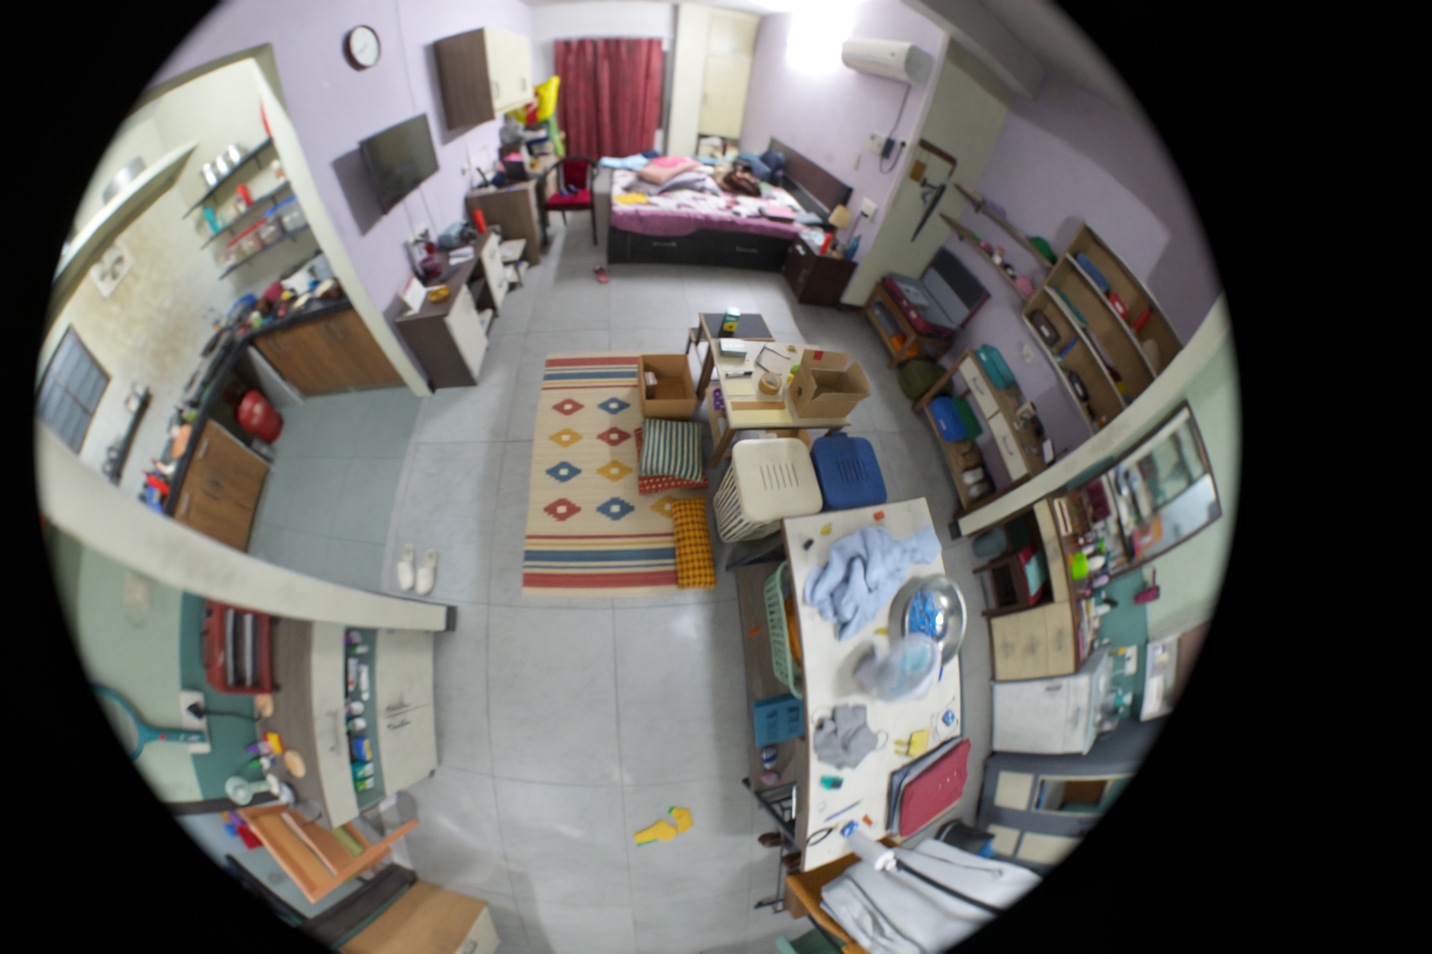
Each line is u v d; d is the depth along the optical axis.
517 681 1.221
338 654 0.641
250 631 0.448
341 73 0.499
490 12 1.287
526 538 1.579
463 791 0.866
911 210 1.676
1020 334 1.313
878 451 1.901
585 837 0.797
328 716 0.487
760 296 2.643
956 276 1.813
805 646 0.728
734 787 0.959
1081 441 0.864
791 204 2.637
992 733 0.785
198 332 1.004
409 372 1.792
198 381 0.916
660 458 1.649
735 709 1.181
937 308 2.004
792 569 0.841
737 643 1.349
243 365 1.422
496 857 0.653
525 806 0.871
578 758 1.043
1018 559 1.082
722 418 1.789
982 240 1.366
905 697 0.433
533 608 1.408
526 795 0.907
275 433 1.737
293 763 0.295
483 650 1.280
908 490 1.758
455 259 1.803
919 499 0.947
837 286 2.441
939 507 1.692
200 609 0.313
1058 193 0.596
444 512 1.617
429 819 0.717
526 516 1.638
